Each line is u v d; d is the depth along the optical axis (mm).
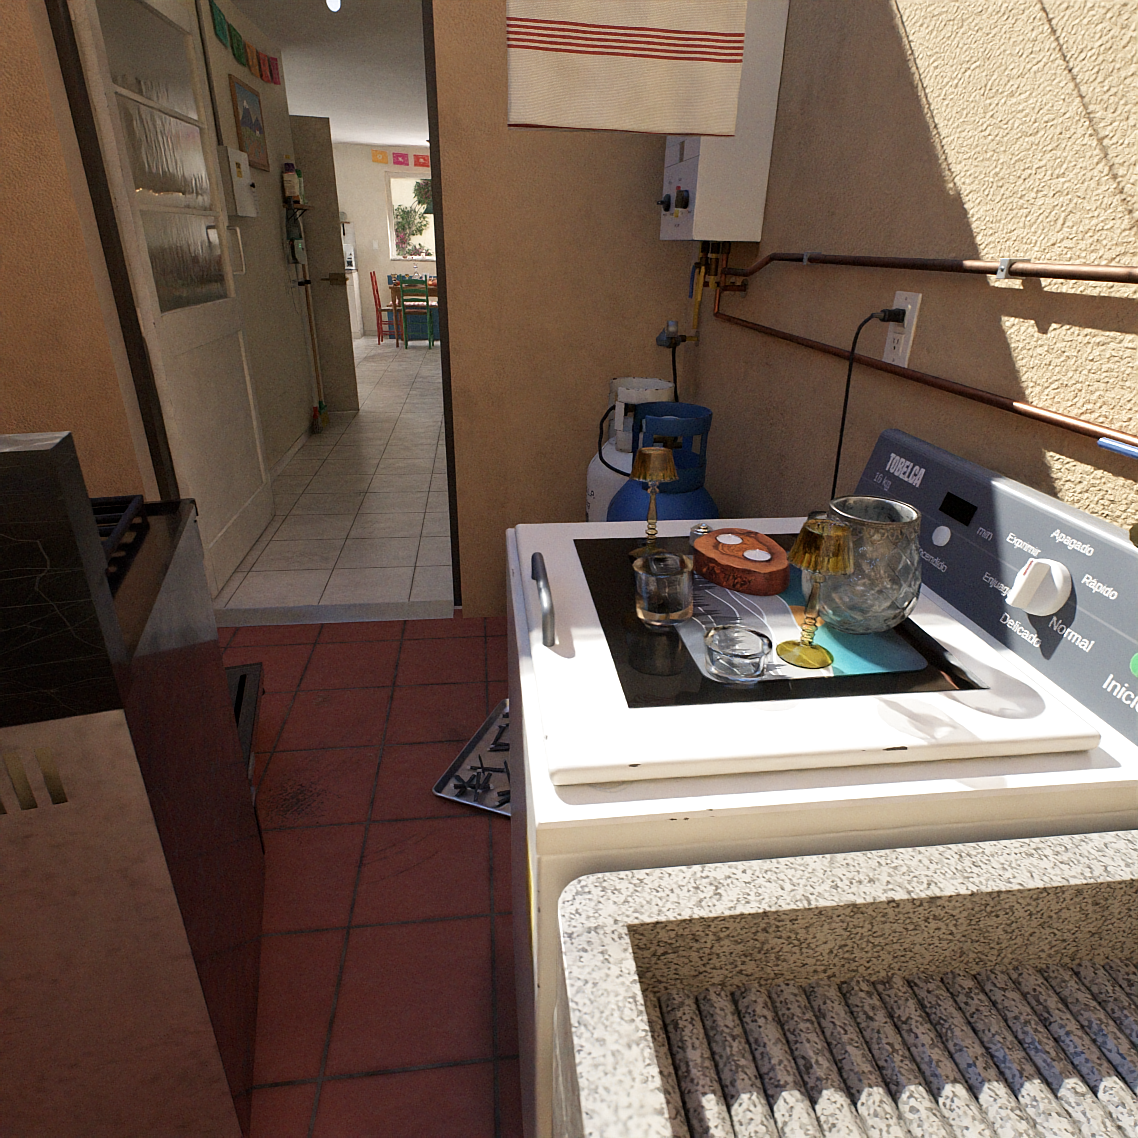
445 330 2414
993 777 603
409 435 5290
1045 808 601
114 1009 932
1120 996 543
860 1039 502
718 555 871
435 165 2214
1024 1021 520
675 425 1780
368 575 3084
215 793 1188
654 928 494
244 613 2742
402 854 1693
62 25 1973
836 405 1409
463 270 2253
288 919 1527
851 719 635
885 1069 487
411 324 10217
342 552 3302
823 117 1428
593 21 1218
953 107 1044
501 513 2601
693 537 982
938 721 635
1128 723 657
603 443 2540
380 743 2061
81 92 2048
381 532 3537
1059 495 873
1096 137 809
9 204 2041
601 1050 412
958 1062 495
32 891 829
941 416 1090
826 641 753
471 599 2728
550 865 559
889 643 752
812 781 593
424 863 1670
